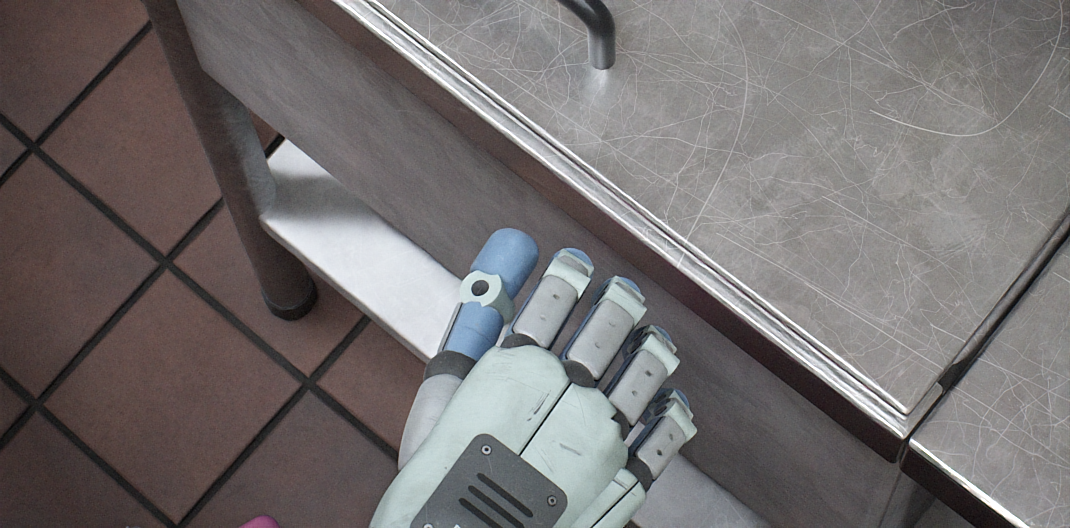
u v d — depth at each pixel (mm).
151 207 1956
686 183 1010
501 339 1679
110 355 1904
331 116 1347
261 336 1914
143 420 1883
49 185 1962
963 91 1028
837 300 990
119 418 1883
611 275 1203
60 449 1871
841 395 987
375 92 1246
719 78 1029
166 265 1940
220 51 1414
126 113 1990
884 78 1030
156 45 2015
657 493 1636
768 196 1008
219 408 1888
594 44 1009
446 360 737
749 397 1202
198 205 1957
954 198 1008
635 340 785
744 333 1012
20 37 2017
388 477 1868
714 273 998
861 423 997
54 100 1994
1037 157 1016
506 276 754
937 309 988
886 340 983
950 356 981
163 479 1864
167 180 1966
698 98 1025
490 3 1042
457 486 695
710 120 1021
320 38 1240
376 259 1702
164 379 1897
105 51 2013
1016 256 998
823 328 985
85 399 1889
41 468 1865
